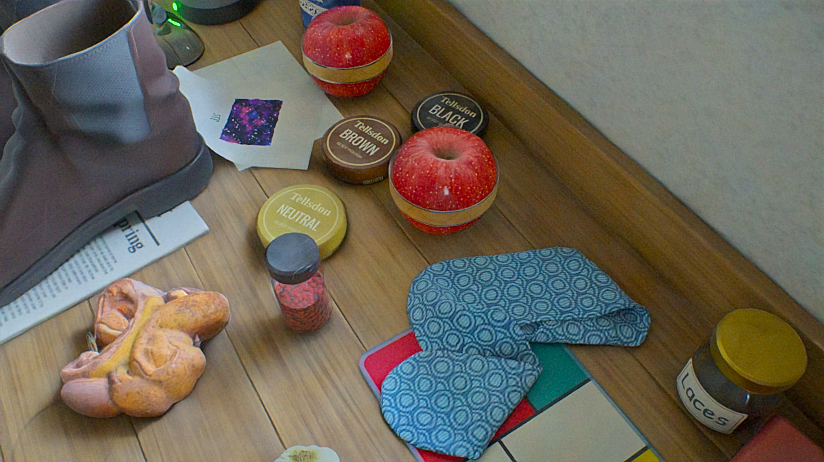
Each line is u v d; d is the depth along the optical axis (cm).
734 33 42.4
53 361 51.7
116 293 51.7
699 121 48.1
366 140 63.8
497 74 65.5
